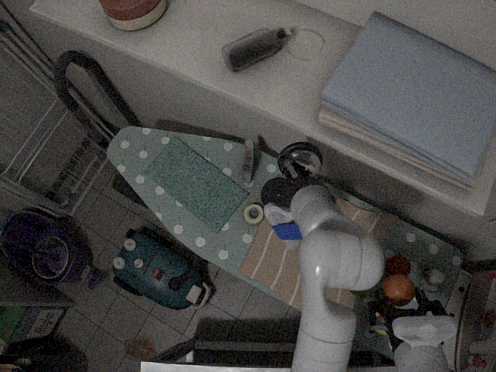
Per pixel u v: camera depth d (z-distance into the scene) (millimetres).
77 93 1797
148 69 1098
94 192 2019
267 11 547
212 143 1112
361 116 431
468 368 886
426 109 420
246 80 507
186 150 1105
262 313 1772
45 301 1555
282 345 1591
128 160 1107
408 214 1069
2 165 1584
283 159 664
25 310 1455
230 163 1088
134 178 1087
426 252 975
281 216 586
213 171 1078
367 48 452
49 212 1818
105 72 1326
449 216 935
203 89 1030
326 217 495
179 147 1109
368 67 443
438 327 467
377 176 956
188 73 516
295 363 437
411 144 416
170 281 1605
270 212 580
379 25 466
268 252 998
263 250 1000
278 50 521
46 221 1725
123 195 2005
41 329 1636
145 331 1765
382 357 1672
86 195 2015
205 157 1098
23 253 1802
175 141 1116
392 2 462
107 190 2019
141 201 1956
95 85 1551
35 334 1602
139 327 1772
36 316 1553
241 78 508
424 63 442
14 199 1749
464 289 955
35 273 1682
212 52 526
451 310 939
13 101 1488
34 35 1355
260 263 989
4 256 1787
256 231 1019
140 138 1129
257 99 496
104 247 1914
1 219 1715
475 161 398
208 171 1080
